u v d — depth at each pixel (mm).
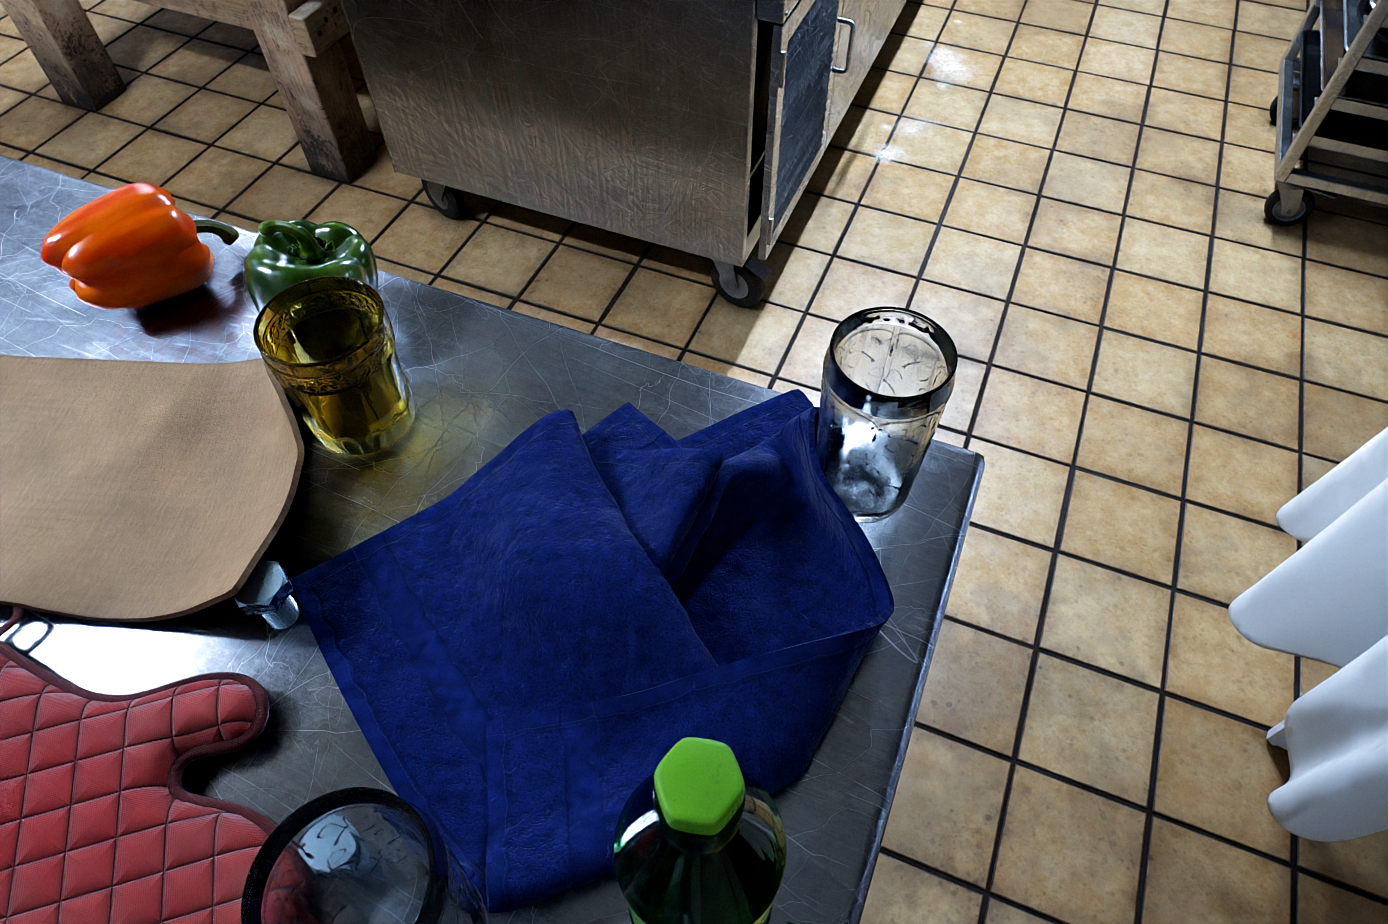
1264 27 2672
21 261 744
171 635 545
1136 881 1279
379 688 521
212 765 499
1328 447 1740
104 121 2371
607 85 1589
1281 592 1090
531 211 2156
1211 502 1663
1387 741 900
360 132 2190
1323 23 2047
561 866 449
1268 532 1625
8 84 2473
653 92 1564
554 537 544
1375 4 1727
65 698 497
